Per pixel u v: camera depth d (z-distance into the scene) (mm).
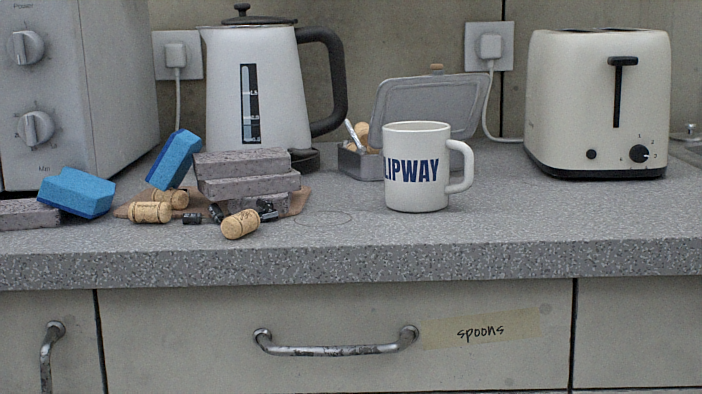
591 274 774
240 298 826
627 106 982
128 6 1156
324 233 813
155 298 827
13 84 948
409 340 812
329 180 1064
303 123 1112
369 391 851
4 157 970
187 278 779
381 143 1029
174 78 1339
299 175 897
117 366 847
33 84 948
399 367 844
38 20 929
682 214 846
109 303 829
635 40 971
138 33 1205
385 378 847
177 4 1319
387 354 840
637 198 919
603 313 827
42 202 864
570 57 982
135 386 852
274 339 837
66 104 953
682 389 848
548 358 840
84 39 969
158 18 1325
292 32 1095
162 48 1327
